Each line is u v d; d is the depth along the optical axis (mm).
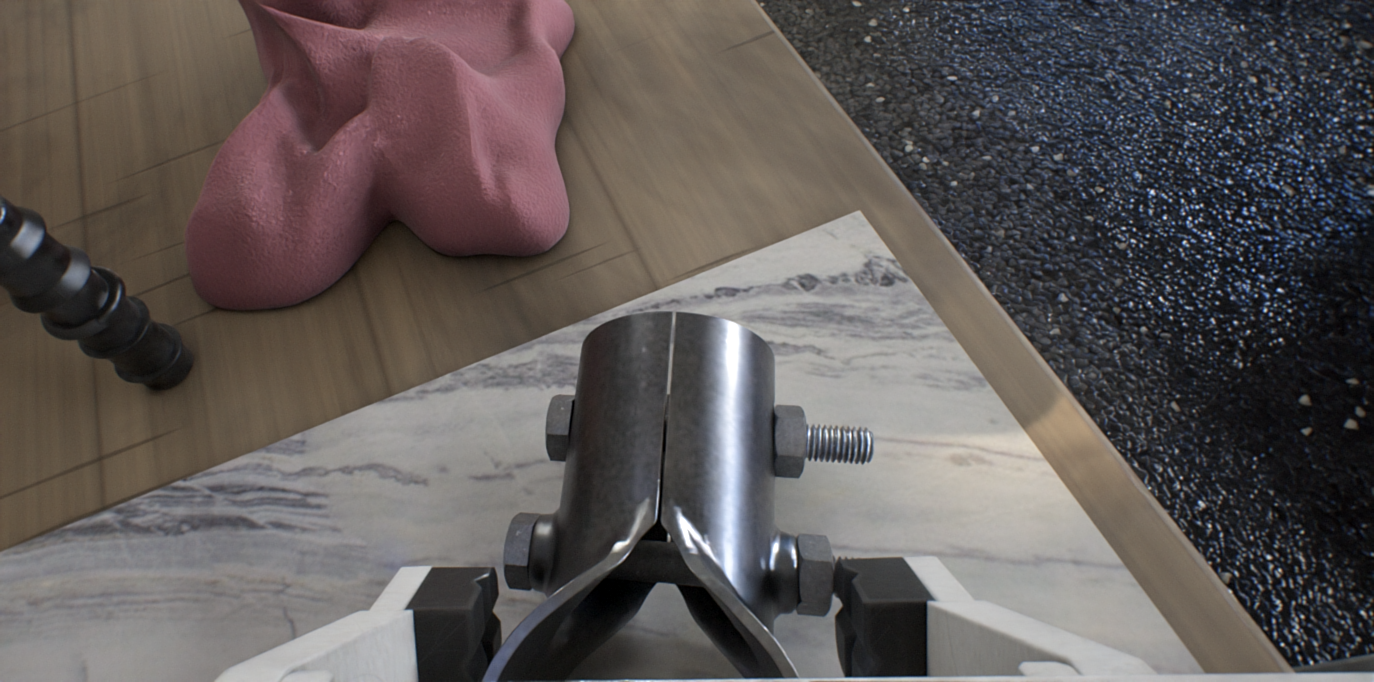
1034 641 91
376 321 191
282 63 216
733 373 131
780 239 191
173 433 181
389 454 171
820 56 1463
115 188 222
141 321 172
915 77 1414
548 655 124
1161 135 1296
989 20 1465
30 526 173
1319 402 1054
